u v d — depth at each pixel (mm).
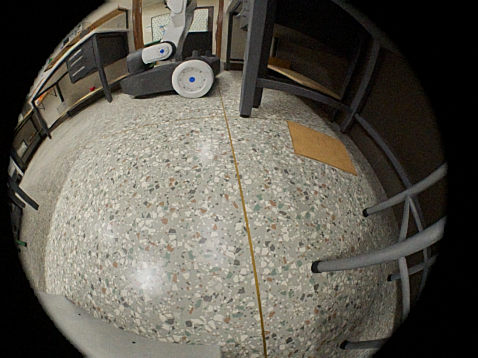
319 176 327
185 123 424
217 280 189
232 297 174
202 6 1344
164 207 255
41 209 166
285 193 290
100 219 220
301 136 421
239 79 855
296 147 380
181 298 165
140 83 497
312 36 224
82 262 151
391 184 282
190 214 252
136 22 376
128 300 141
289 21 189
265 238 234
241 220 252
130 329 103
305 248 222
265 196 283
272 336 126
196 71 451
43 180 243
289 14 159
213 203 268
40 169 285
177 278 185
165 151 343
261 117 475
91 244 182
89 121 540
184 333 126
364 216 257
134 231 220
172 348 91
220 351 97
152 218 240
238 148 360
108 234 206
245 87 355
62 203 214
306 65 648
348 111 407
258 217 256
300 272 196
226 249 220
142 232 222
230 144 367
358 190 312
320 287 174
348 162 378
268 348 109
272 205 272
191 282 184
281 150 370
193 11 290
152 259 197
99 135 412
